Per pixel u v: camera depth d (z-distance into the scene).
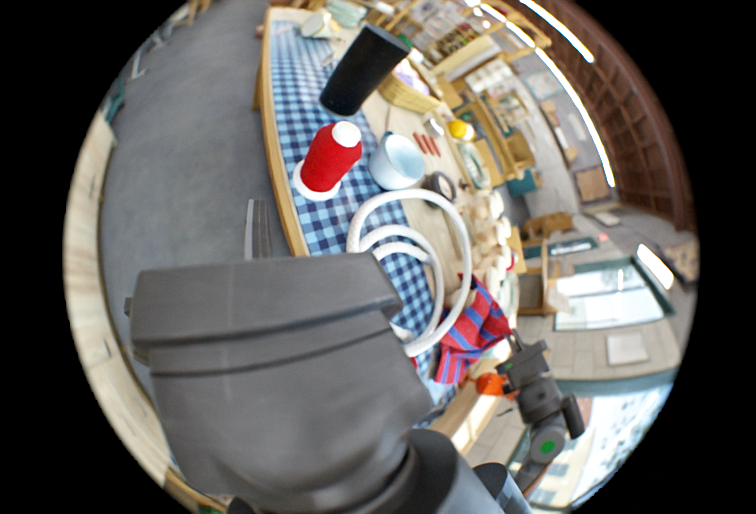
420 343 0.308
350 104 0.281
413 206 0.402
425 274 0.392
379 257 0.304
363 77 0.218
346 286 0.058
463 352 0.376
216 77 0.539
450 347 0.407
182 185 0.538
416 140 0.460
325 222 0.275
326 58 0.295
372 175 0.333
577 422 0.081
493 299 0.385
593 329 0.804
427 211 0.430
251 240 0.065
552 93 2.957
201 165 0.607
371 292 0.061
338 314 0.051
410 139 0.445
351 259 0.067
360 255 0.070
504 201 3.620
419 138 0.450
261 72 0.217
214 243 0.664
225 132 0.684
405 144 0.336
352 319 0.053
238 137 0.742
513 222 3.884
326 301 0.051
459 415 0.357
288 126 0.247
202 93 0.504
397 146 0.345
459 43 1.388
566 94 2.514
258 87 0.625
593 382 0.436
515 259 0.627
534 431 0.132
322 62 0.301
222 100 0.628
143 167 0.319
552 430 0.099
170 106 0.344
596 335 0.728
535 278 2.295
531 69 2.988
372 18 1.894
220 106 0.628
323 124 0.290
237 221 0.749
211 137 0.627
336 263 0.062
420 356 0.353
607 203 3.018
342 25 0.367
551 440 0.087
